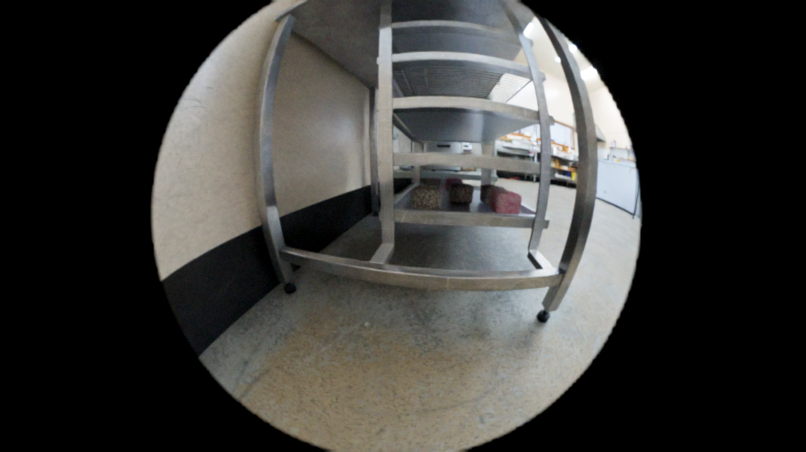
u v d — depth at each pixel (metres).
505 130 0.349
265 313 0.247
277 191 0.351
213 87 0.110
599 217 0.754
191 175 0.128
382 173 0.292
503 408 0.079
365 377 0.164
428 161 0.275
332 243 0.587
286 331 0.220
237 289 0.223
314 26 0.218
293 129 0.370
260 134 0.223
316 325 0.250
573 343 0.118
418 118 0.334
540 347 0.155
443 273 0.230
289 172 0.384
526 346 0.170
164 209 0.070
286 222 0.381
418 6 0.184
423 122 0.368
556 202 1.276
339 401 0.118
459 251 0.520
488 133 0.420
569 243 0.176
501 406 0.084
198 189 0.148
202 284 0.140
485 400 0.105
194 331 0.078
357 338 0.234
